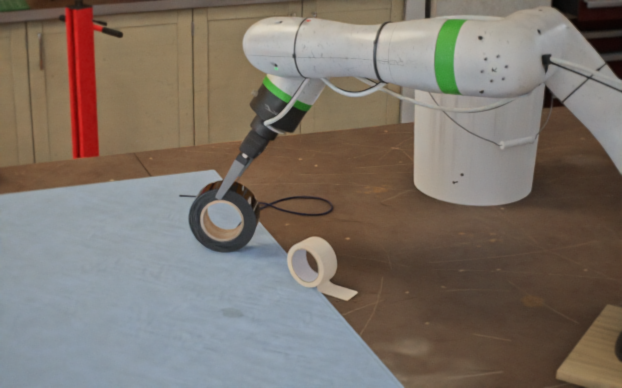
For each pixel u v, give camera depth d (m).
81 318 2.028
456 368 1.901
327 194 2.600
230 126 4.525
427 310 2.091
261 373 1.871
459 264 2.274
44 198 2.537
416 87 1.936
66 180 2.645
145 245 2.321
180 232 2.384
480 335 2.007
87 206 2.501
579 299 2.141
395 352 1.947
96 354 1.912
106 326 2.003
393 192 2.619
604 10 4.869
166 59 4.334
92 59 3.760
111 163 2.753
